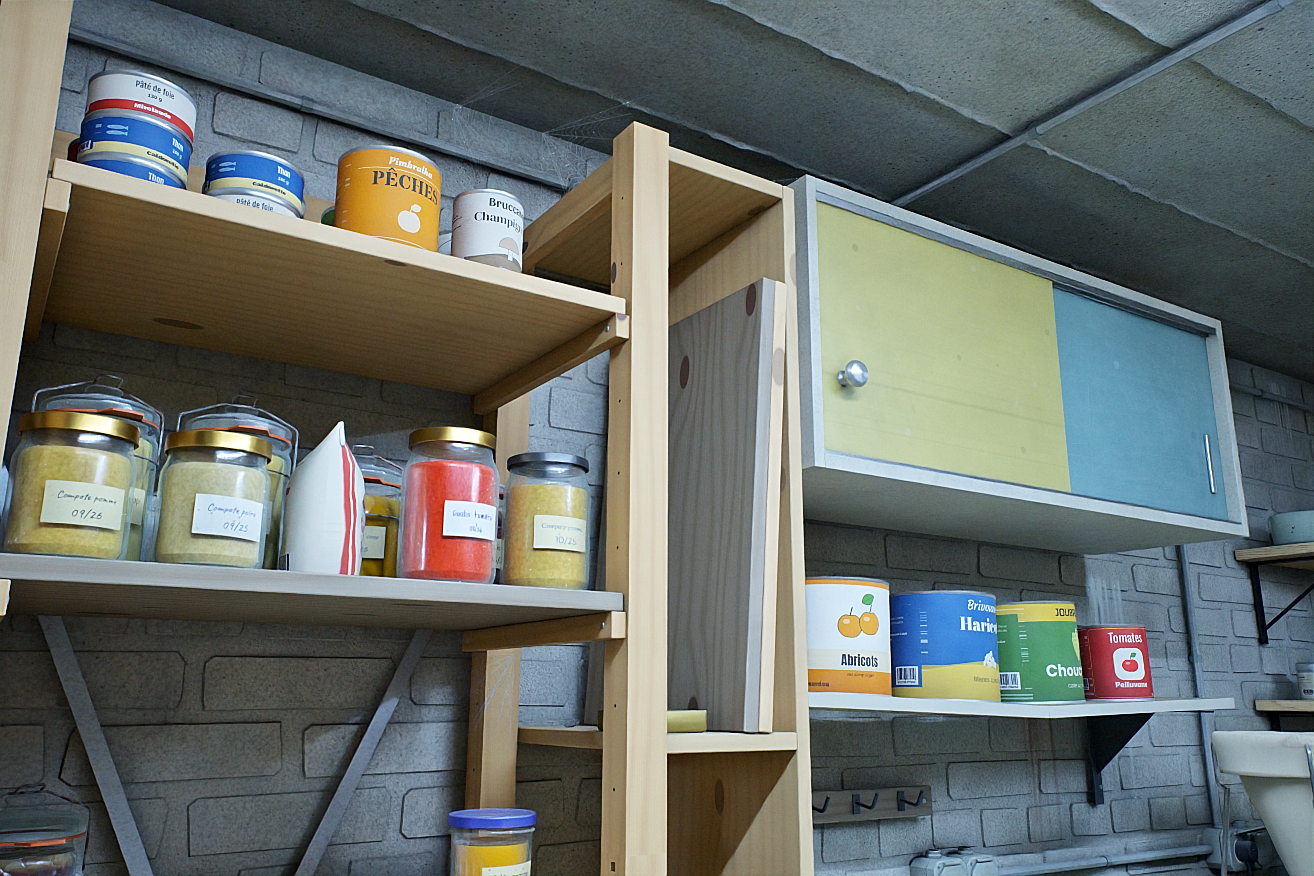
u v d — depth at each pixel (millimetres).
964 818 1702
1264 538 2397
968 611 1458
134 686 1082
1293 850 1436
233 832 1106
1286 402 2546
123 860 1048
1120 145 1540
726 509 1154
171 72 1232
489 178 1442
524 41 1301
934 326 1407
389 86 1387
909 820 1635
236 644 1146
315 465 924
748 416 1156
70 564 743
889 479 1301
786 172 1619
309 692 1175
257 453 874
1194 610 2145
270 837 1125
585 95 1415
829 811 1514
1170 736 2051
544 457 1024
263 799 1129
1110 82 1385
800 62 1343
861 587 1365
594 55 1328
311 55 1334
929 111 1452
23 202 769
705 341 1264
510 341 1136
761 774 1130
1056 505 1468
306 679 1176
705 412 1231
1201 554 2242
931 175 1625
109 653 1076
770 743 1069
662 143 1122
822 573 1641
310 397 1245
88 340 1122
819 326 1277
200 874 1084
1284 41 1298
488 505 974
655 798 960
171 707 1097
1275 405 2548
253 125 1270
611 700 987
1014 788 1779
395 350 1168
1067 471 1507
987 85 1390
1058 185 1659
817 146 1541
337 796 1155
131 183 817
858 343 1319
